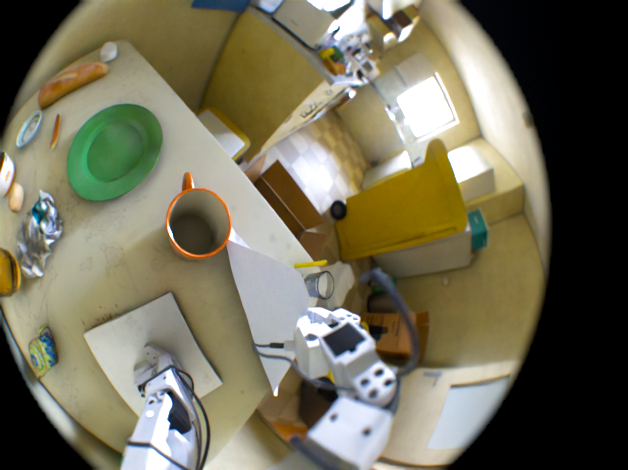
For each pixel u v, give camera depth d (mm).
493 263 747
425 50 1090
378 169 2356
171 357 184
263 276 242
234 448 336
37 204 84
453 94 1235
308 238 936
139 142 231
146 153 231
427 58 1177
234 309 280
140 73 238
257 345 153
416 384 734
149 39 296
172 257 242
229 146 688
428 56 1133
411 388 742
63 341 89
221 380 232
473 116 1118
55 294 103
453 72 945
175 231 248
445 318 1071
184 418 85
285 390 1035
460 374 434
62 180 134
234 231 311
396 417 619
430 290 1467
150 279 215
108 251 183
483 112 744
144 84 245
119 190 195
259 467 261
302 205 883
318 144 1958
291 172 1548
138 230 218
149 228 229
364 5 601
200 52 569
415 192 1018
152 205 238
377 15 679
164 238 241
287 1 349
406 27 453
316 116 1670
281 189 883
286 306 237
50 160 110
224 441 184
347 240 1657
